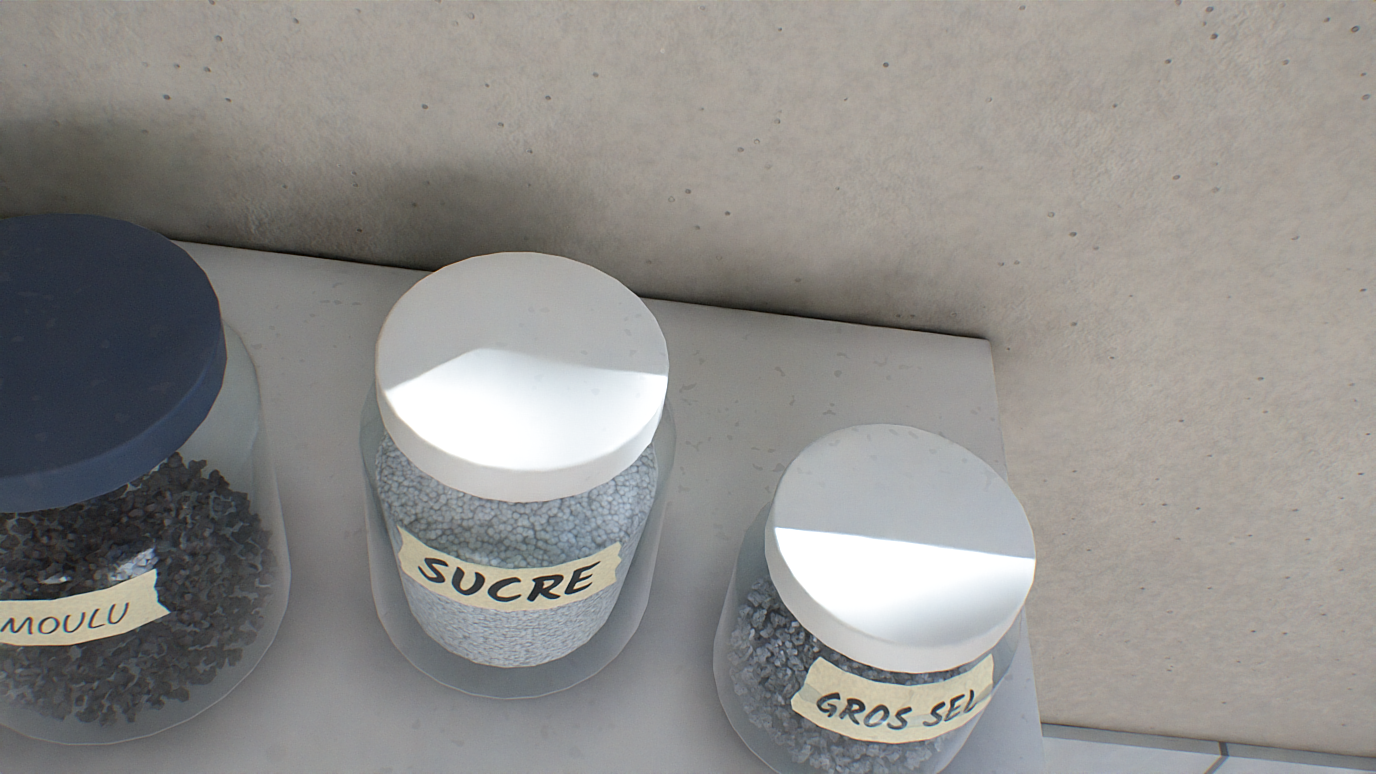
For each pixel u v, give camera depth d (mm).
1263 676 661
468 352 323
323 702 367
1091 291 474
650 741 371
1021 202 445
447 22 405
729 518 423
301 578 391
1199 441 531
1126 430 529
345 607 387
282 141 442
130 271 313
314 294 463
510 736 367
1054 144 427
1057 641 646
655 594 402
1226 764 713
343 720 364
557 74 417
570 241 468
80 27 412
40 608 298
